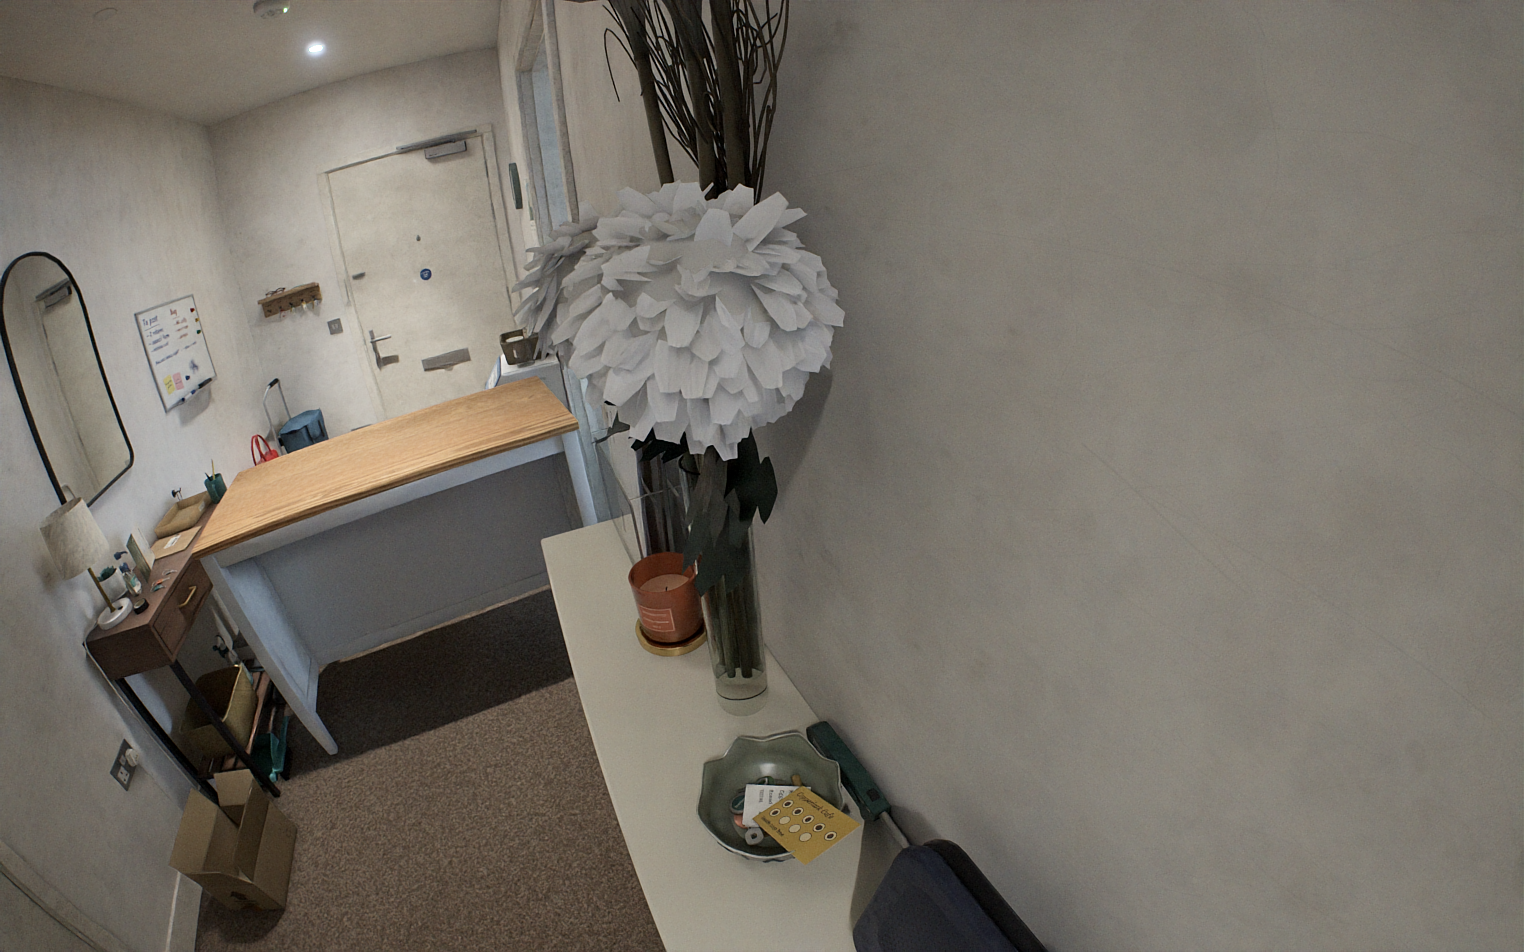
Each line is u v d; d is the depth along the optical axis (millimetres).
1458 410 72
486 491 1933
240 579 1387
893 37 221
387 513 1770
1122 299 170
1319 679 122
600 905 1237
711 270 249
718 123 284
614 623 730
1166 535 176
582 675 651
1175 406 162
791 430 456
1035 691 262
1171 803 185
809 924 381
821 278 299
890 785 451
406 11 1759
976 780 327
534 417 1752
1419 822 79
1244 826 149
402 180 2752
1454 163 54
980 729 313
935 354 274
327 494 1416
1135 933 204
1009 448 245
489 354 3403
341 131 2467
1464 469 73
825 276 302
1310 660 125
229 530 1279
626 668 657
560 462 1907
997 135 194
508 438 1621
